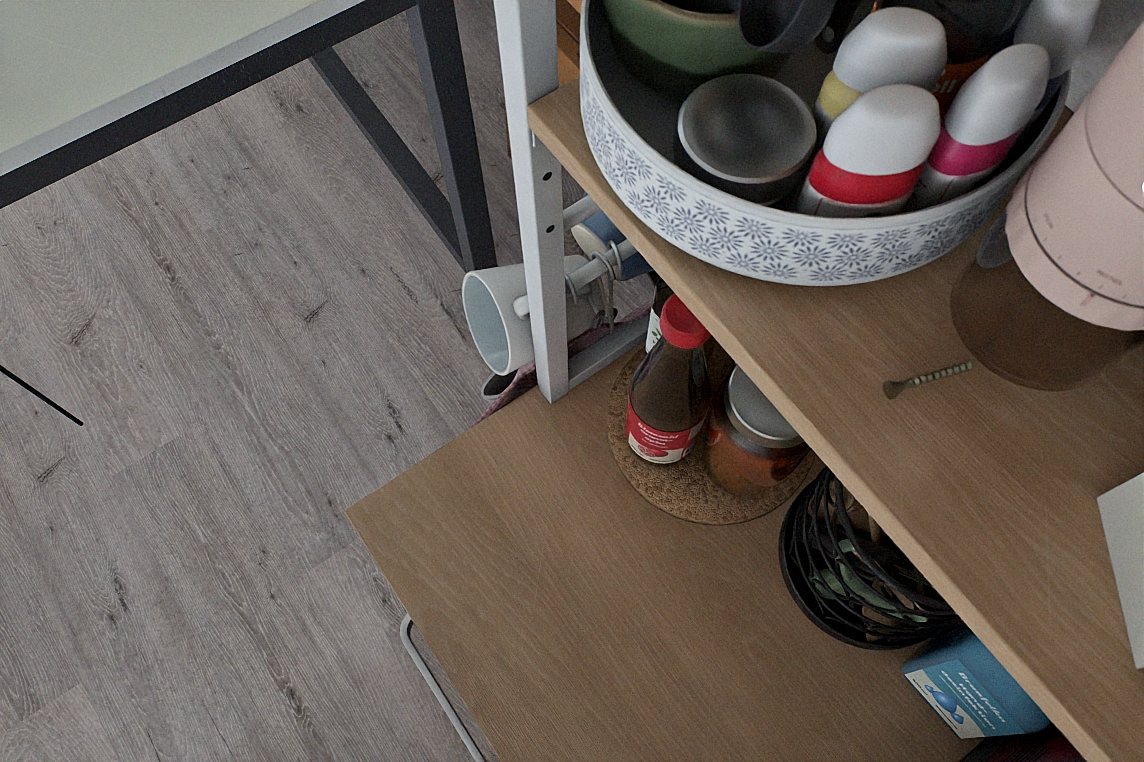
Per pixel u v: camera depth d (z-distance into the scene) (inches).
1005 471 13.27
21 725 58.24
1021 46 11.75
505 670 26.14
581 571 27.30
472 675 26.09
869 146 11.66
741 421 23.56
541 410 29.49
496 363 28.67
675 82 14.36
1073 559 12.72
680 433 25.33
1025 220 11.80
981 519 12.98
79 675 59.49
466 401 67.28
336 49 81.79
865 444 13.47
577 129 15.98
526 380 31.30
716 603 26.86
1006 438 13.48
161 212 74.64
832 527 22.20
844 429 13.57
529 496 28.29
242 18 35.45
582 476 28.54
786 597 26.90
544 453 28.88
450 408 67.06
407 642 34.37
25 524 63.77
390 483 28.52
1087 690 12.00
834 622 26.43
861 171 12.07
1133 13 15.18
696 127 13.36
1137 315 11.30
